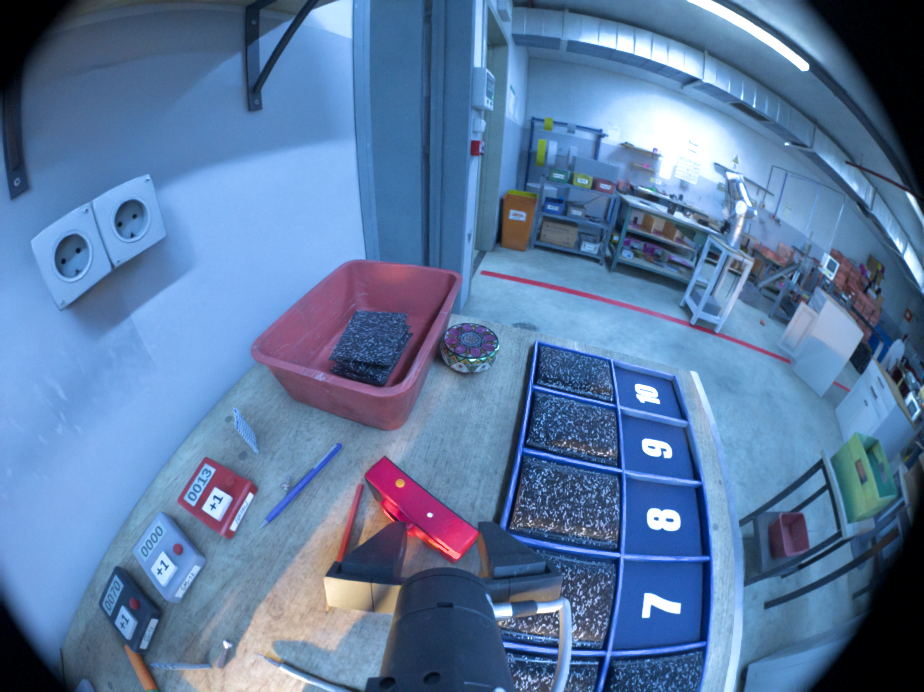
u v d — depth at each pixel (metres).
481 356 0.411
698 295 2.052
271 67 0.239
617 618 0.166
